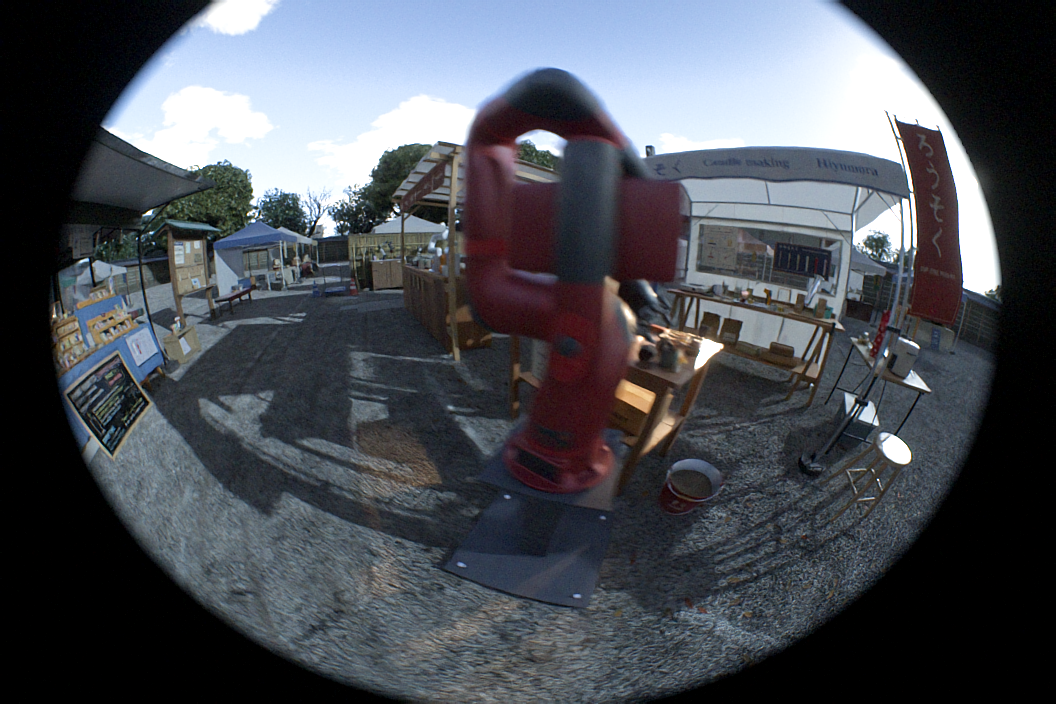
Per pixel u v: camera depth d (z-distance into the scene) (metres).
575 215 0.293
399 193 3.482
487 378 2.046
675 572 0.413
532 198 0.364
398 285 6.086
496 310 0.444
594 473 0.388
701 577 0.346
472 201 0.411
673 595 0.304
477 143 0.374
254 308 3.801
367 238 5.751
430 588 0.395
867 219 0.728
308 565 0.311
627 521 0.731
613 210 0.295
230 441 0.756
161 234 1.262
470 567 0.512
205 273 2.526
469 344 2.555
